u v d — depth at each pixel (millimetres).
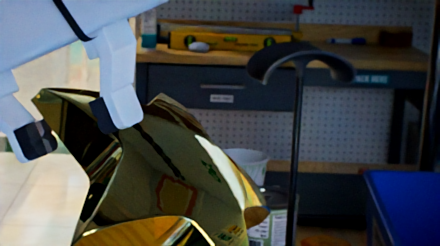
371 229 1164
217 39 2958
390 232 974
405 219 1220
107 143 442
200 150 476
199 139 484
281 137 3352
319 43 3181
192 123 493
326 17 3237
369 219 1184
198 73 2862
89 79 7385
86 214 417
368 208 1193
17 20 426
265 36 2958
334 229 1347
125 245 427
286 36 2959
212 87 2836
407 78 2860
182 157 459
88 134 447
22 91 6825
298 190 1487
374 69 2840
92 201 422
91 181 447
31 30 424
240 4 3237
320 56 965
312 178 1558
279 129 3345
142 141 448
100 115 431
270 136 3353
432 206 1213
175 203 431
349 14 3232
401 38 3120
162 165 444
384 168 1684
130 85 437
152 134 457
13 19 428
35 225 3934
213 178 465
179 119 486
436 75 1412
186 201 437
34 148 459
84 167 451
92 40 417
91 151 448
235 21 3238
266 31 3068
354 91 3300
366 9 3225
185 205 434
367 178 1175
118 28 422
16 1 423
